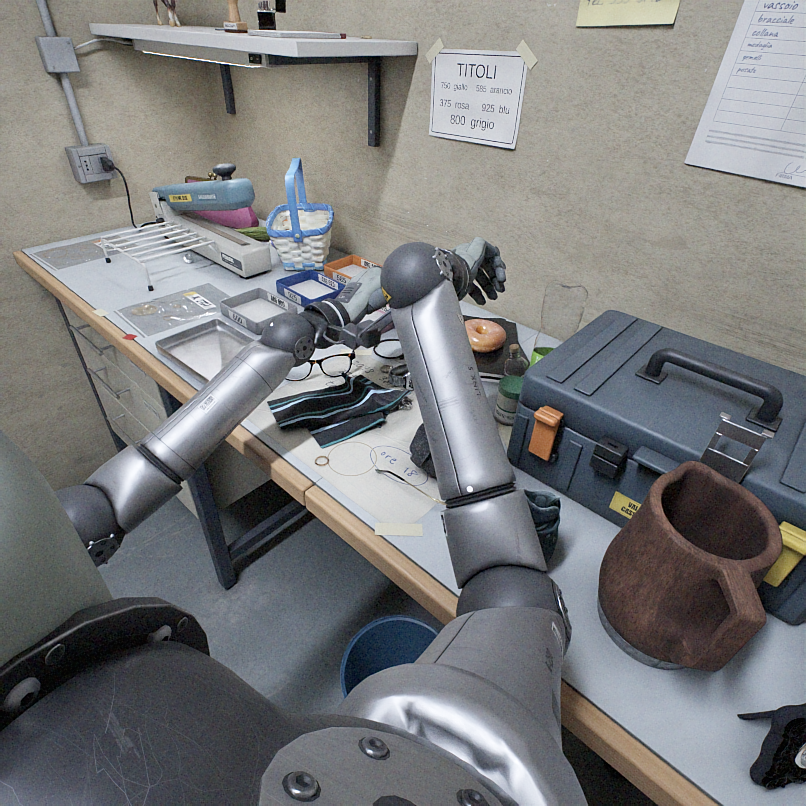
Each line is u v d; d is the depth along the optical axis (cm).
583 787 103.2
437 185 109.2
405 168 113.1
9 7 111.8
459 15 90.4
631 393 61.6
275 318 66.1
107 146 133.0
